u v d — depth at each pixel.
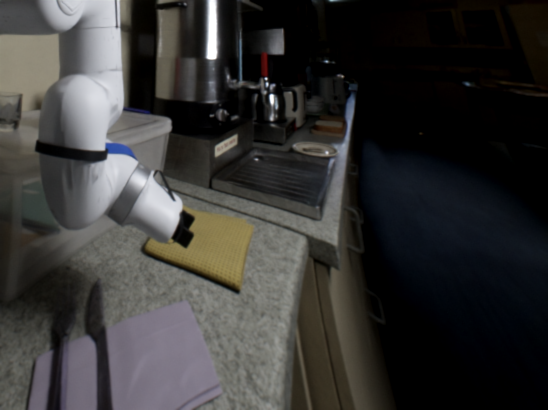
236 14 0.892
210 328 0.317
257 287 0.369
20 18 0.261
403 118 4.129
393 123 4.123
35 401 0.263
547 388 1.251
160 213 0.314
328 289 0.457
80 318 0.323
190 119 0.770
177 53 0.821
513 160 2.815
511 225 2.157
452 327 1.349
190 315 0.323
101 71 0.335
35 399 0.264
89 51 0.332
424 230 1.922
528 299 1.588
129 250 0.432
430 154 3.327
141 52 1.046
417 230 1.911
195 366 0.282
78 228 0.284
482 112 4.189
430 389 1.134
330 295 0.455
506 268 1.747
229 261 0.396
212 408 0.263
